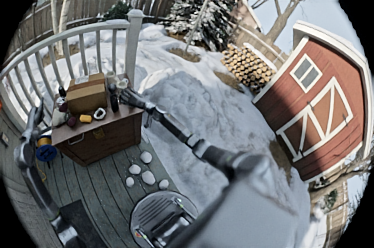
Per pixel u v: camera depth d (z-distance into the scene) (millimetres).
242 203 130
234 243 85
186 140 559
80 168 719
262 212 114
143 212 583
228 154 351
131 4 2392
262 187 168
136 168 909
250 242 81
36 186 88
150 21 3397
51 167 542
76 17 1481
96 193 680
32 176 86
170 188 965
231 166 282
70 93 432
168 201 684
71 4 967
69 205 478
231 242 87
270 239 76
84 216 504
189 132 569
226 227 104
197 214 687
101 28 450
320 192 1297
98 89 524
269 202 124
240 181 160
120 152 975
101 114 586
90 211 563
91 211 567
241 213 118
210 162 402
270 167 196
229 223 108
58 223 103
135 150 1047
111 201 703
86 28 377
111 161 894
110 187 766
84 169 735
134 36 661
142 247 430
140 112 706
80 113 524
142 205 610
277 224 92
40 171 430
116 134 738
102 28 455
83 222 465
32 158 107
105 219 587
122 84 681
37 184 95
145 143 1127
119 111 647
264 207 119
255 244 77
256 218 108
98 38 511
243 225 103
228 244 85
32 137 114
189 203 722
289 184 1422
